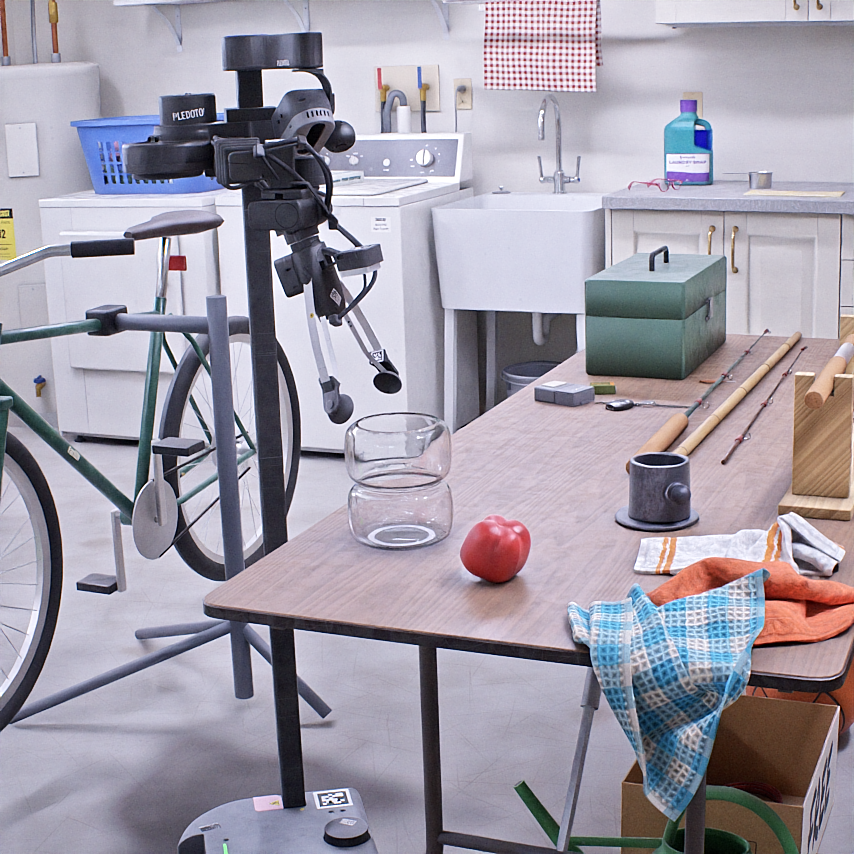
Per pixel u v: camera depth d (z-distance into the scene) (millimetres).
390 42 5525
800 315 4597
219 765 2970
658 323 2869
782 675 1527
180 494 3427
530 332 5591
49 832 2712
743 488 2170
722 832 2256
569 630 1666
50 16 5694
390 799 2814
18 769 2964
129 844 2667
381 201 4848
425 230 5038
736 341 3234
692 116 4941
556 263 4850
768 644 1603
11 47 6142
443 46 5450
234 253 5107
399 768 2938
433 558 1919
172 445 3173
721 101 5114
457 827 2702
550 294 4890
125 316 3098
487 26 5140
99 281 5259
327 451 5187
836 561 1828
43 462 5289
